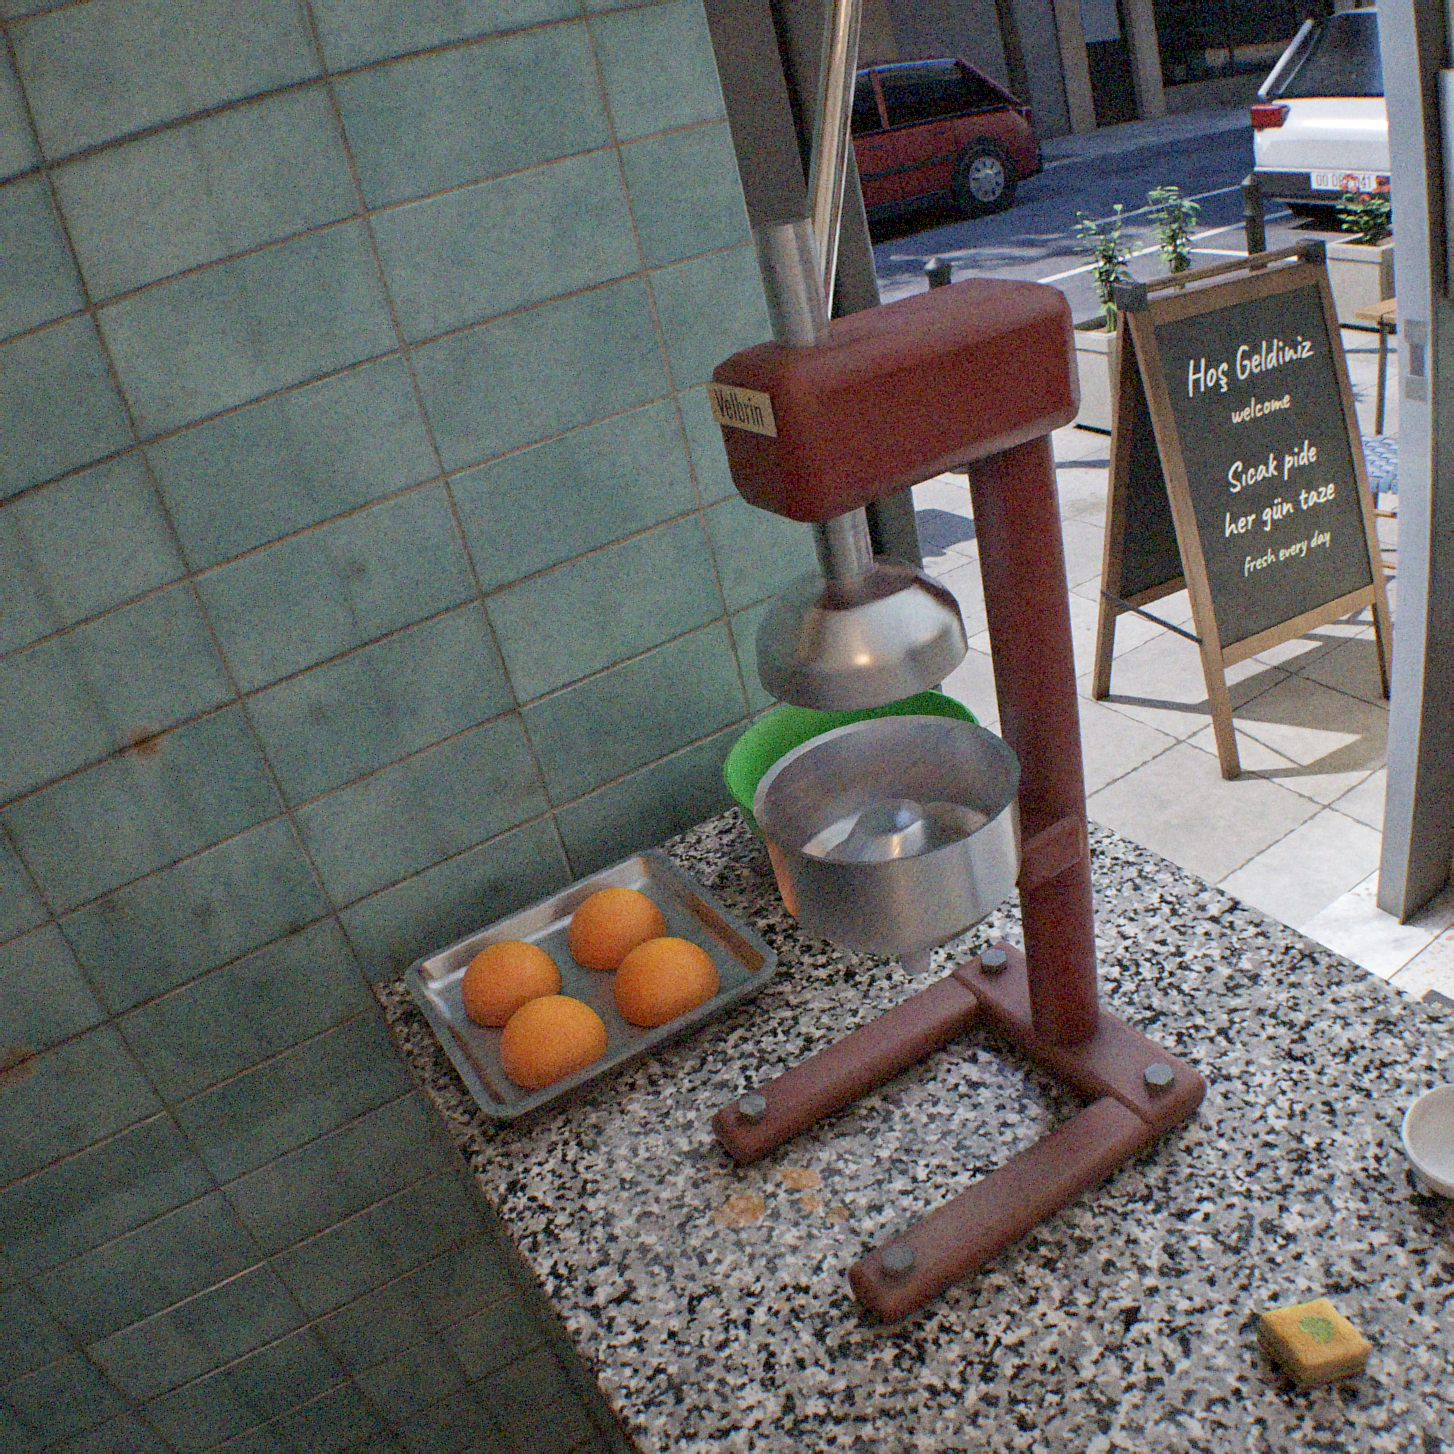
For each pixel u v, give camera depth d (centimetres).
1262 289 238.9
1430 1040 70.3
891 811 62.3
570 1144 79.1
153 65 71.2
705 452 102.1
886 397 49.7
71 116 69.8
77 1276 97.3
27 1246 93.9
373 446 88.3
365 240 82.7
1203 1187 65.7
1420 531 175.6
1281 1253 60.7
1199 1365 56.4
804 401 48.1
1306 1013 74.9
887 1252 63.7
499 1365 125.8
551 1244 72.1
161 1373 104.8
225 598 86.5
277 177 78.1
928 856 56.1
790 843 66.0
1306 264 241.5
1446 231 152.2
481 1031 90.3
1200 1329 58.1
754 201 103.2
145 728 86.5
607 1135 79.2
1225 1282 60.1
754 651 111.2
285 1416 113.8
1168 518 272.6
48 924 87.2
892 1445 56.6
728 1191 73.2
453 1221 116.0
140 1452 106.4
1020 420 53.6
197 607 85.7
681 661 107.8
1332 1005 74.9
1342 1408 52.1
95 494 79.3
